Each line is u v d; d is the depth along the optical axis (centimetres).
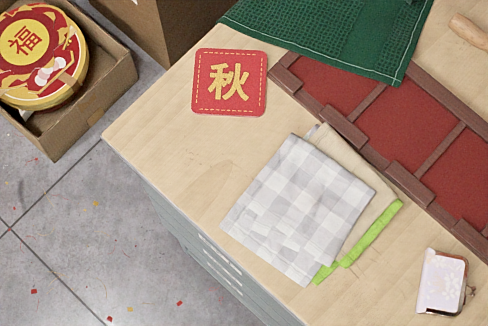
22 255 171.3
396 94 88.6
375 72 88.5
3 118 181.2
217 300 167.9
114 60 184.8
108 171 176.9
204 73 90.1
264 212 84.2
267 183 85.1
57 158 176.6
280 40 90.0
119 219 173.5
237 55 90.7
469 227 83.2
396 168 85.3
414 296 82.5
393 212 83.7
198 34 177.4
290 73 88.9
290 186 84.6
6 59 172.4
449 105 87.5
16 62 172.2
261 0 92.6
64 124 167.1
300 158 85.4
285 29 90.5
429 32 91.9
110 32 187.5
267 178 85.3
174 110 89.3
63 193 175.5
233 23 91.7
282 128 88.5
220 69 90.2
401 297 82.5
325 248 82.6
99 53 185.4
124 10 170.2
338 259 82.5
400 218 85.1
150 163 87.4
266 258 83.8
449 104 87.5
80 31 175.2
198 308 167.4
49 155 171.9
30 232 172.9
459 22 89.8
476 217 84.1
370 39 89.7
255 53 90.7
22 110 173.5
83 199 175.0
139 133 88.5
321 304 82.4
